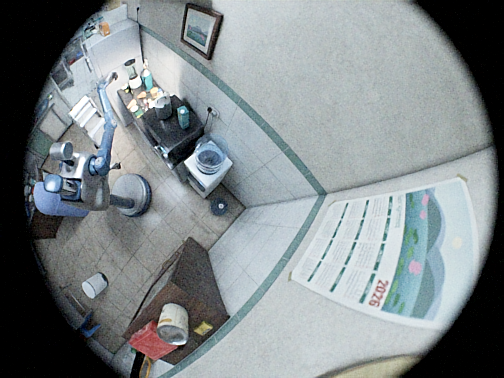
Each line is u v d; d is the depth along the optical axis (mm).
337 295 300
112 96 892
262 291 546
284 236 822
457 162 146
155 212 1604
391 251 266
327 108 471
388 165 432
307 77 423
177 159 1103
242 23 338
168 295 404
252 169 1213
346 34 212
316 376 95
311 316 296
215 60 574
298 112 573
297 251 631
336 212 630
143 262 1337
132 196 1282
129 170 1509
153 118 846
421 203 256
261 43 394
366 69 265
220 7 282
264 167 1073
